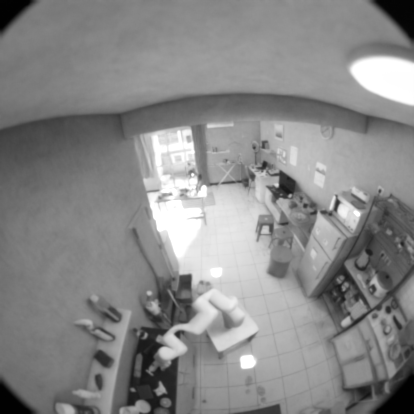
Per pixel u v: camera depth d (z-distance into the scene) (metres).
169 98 0.900
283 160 3.343
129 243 1.114
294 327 1.383
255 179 4.163
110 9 0.066
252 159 5.022
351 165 1.360
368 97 0.378
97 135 0.779
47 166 0.433
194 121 1.088
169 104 1.015
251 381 0.922
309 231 2.339
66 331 0.357
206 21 0.151
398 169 0.659
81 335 0.426
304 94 0.779
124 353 0.658
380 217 0.966
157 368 0.662
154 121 1.079
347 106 0.806
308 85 0.542
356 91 0.380
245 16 0.129
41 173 0.403
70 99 0.343
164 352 0.518
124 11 0.082
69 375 0.221
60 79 0.191
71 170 0.585
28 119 0.271
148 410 0.348
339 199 1.278
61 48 0.094
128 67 0.297
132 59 0.257
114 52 0.195
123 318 0.657
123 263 0.982
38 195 0.391
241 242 2.923
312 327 1.294
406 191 0.591
